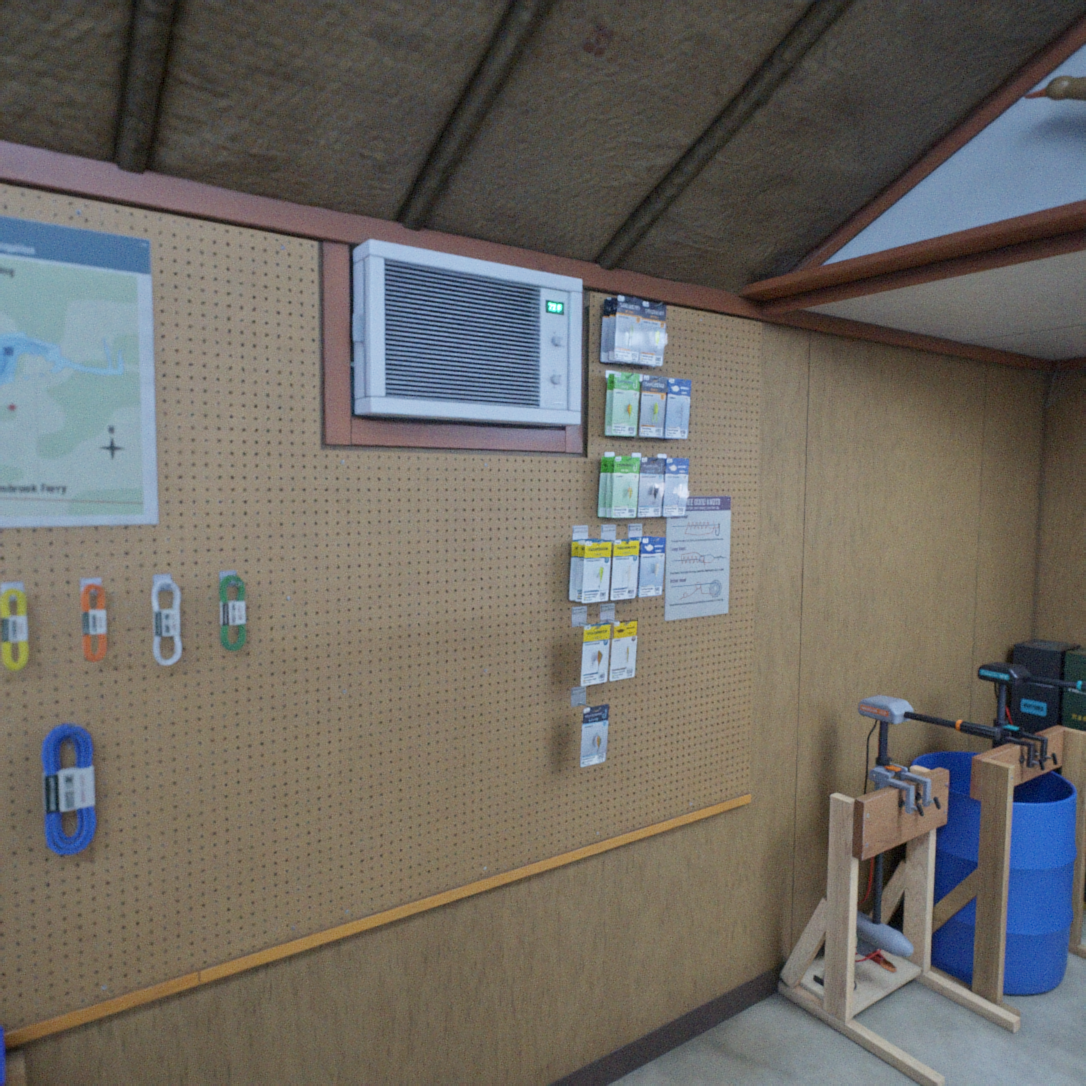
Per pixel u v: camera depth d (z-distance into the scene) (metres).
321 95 1.500
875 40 1.701
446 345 1.918
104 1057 1.645
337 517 1.830
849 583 3.015
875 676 3.153
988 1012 2.772
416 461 1.934
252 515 1.721
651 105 1.733
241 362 1.689
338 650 1.852
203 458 1.658
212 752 1.729
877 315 2.796
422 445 1.953
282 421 1.745
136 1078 1.683
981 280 2.306
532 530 2.142
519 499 2.111
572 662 2.248
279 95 1.475
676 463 2.376
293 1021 1.872
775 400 2.708
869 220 2.277
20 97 1.364
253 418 1.710
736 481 2.587
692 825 2.607
